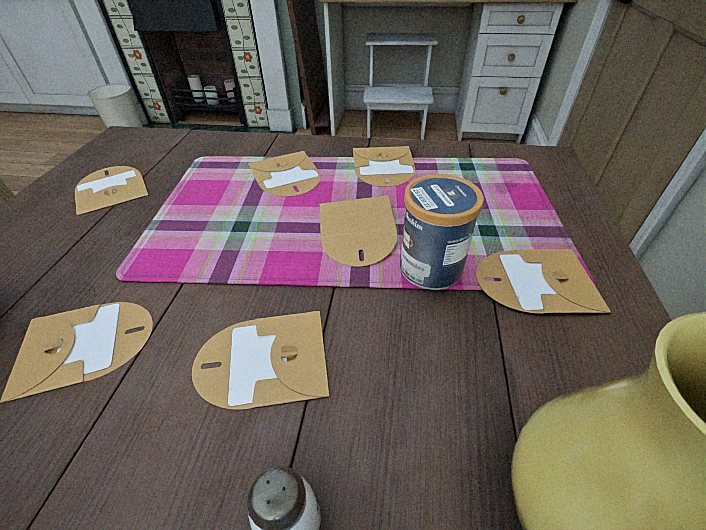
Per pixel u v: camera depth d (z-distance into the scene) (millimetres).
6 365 374
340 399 340
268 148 691
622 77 1315
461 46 2327
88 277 460
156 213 552
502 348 376
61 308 425
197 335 394
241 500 284
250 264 465
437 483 290
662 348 150
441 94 2525
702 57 957
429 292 429
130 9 2111
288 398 340
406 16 2262
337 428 321
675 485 150
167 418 331
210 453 309
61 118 2697
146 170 643
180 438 318
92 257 486
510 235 493
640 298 416
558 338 381
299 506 220
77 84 2514
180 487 292
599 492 175
